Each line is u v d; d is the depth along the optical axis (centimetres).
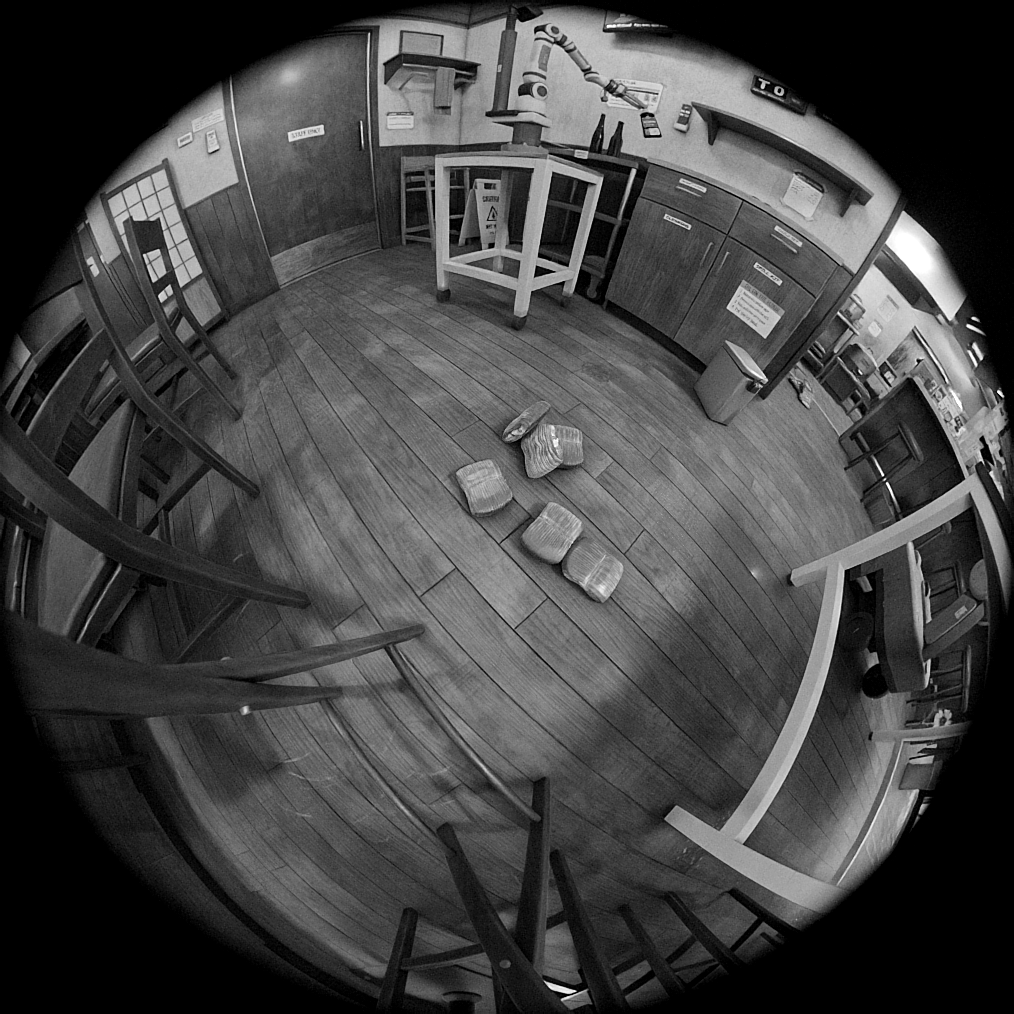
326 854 25.4
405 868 27.4
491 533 62.4
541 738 45.1
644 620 56.7
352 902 18.4
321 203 93.1
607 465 73.1
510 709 47.5
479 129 78.6
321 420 72.3
